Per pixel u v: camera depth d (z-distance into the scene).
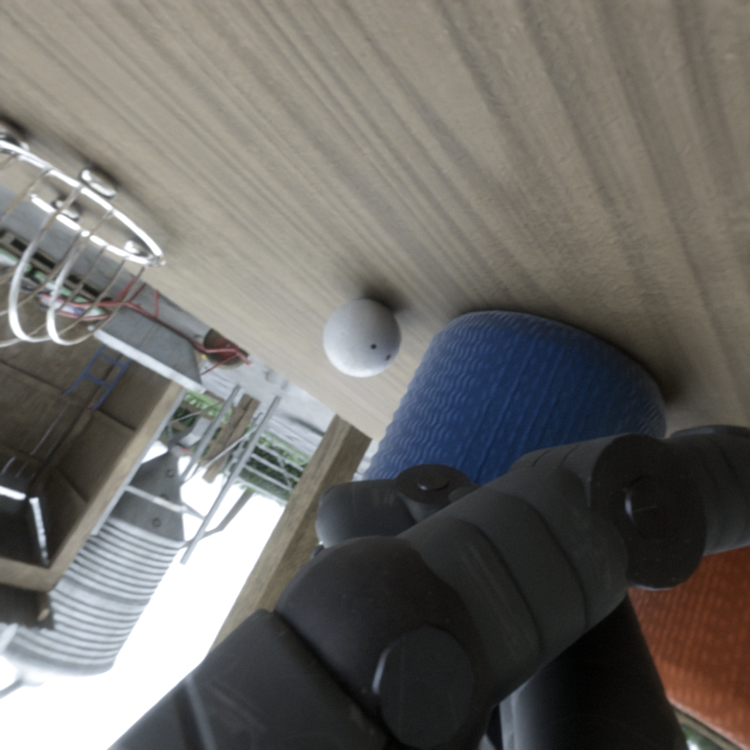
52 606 5.158
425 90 0.151
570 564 0.071
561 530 0.072
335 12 0.143
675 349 0.207
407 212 0.208
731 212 0.141
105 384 6.419
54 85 0.254
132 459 5.396
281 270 0.326
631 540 0.076
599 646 0.083
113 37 0.199
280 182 0.233
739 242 0.148
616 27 0.114
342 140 0.188
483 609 0.064
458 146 0.164
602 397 0.211
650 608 0.268
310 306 0.360
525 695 0.081
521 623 0.065
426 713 0.057
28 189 0.307
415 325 0.303
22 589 5.114
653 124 0.129
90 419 6.839
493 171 0.167
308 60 0.162
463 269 0.226
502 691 0.066
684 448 0.088
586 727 0.072
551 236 0.181
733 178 0.132
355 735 0.053
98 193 0.319
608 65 0.122
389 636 0.058
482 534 0.070
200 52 0.183
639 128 0.131
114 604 5.916
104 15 0.191
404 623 0.059
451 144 0.165
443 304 0.263
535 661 0.067
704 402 0.232
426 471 0.134
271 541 1.375
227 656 0.060
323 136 0.191
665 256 0.165
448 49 0.136
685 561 0.078
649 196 0.148
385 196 0.205
